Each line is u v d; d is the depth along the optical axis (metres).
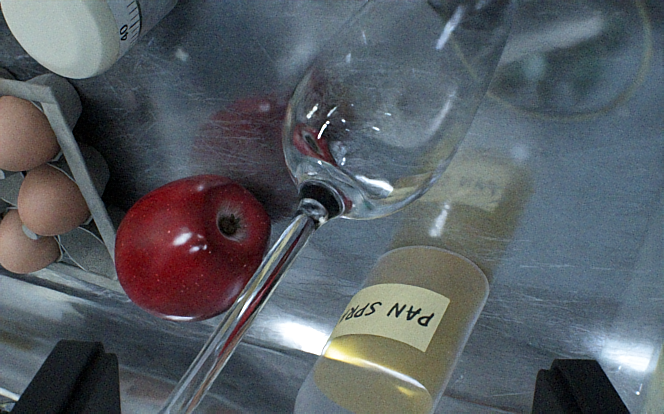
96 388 0.098
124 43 0.357
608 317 0.405
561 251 0.390
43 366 0.099
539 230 0.387
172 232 0.419
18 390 0.597
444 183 0.395
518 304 0.429
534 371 0.460
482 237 0.408
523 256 0.404
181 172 0.484
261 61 0.396
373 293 0.415
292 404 0.535
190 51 0.413
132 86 0.452
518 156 0.364
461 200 0.398
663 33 0.293
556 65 0.324
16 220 0.535
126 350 0.602
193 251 0.414
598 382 0.100
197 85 0.428
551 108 0.339
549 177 0.364
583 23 0.306
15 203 0.537
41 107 0.449
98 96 0.472
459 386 0.503
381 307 0.403
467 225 0.407
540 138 0.352
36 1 0.339
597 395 0.097
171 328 0.608
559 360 0.106
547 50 0.321
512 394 0.485
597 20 0.302
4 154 0.444
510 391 0.483
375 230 0.441
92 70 0.359
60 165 0.483
